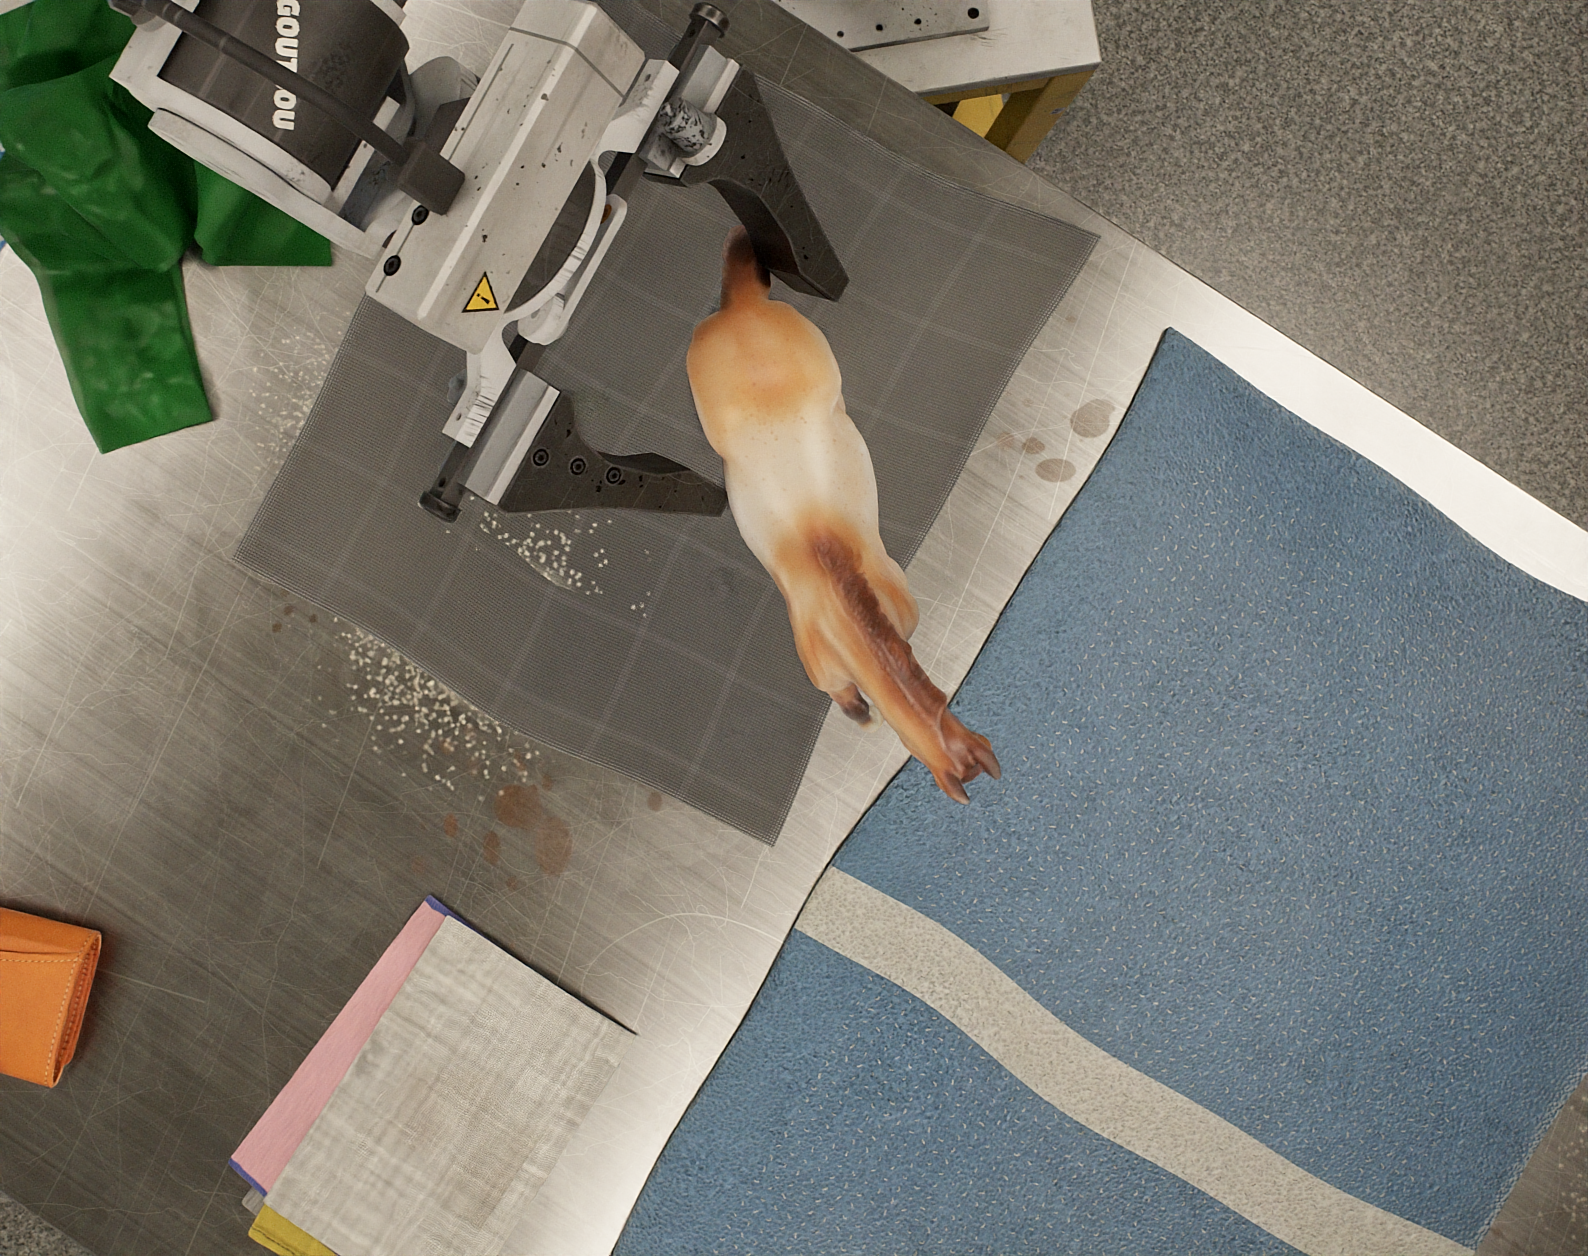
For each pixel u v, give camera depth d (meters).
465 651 0.761
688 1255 0.747
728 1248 0.748
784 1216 0.749
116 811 0.759
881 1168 0.750
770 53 0.773
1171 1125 0.751
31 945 0.734
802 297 0.767
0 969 0.729
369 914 0.758
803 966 0.752
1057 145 1.659
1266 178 1.658
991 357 0.766
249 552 0.762
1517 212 1.657
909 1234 0.749
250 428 0.766
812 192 0.769
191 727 0.761
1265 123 1.660
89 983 0.754
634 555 0.763
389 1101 0.746
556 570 0.763
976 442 0.764
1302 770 0.757
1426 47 1.663
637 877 0.758
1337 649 0.759
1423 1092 0.751
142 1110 0.754
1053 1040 0.752
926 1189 0.749
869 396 0.765
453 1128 0.745
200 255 0.769
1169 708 0.758
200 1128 0.754
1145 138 1.660
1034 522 0.764
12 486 0.765
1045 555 0.759
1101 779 0.756
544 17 0.388
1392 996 0.753
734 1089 0.750
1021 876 0.755
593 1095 0.751
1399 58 1.663
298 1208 0.744
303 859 0.758
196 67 0.388
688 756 0.759
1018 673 0.757
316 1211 0.744
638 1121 0.754
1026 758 0.756
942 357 0.766
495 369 0.471
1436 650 0.759
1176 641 0.759
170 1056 0.755
